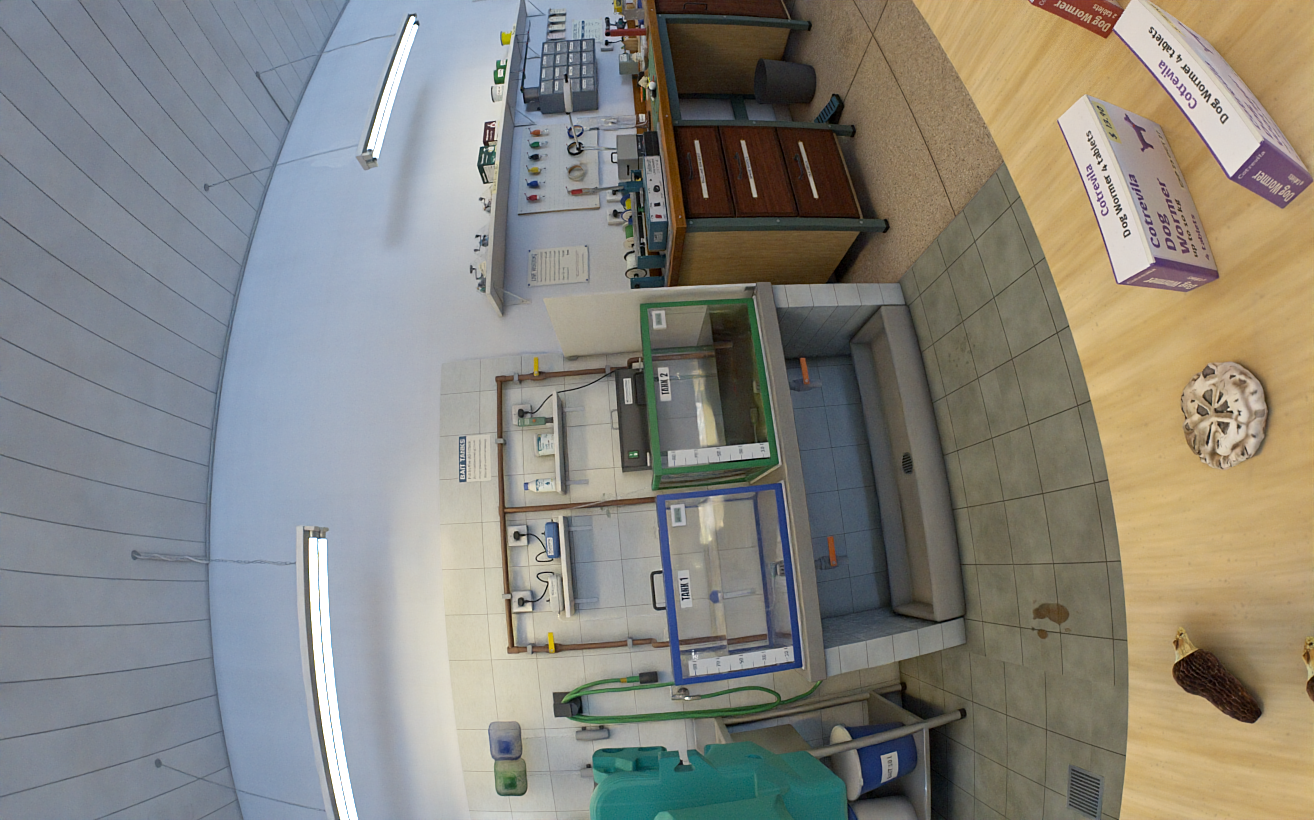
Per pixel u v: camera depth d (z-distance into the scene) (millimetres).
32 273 912
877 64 1778
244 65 2059
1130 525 210
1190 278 150
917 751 1533
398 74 2218
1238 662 128
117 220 1362
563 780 1848
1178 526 178
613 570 2108
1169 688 167
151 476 1631
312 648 1444
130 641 1306
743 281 2338
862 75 1919
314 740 1328
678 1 2277
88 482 1238
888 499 2001
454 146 2660
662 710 1962
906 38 1533
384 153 2631
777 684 2017
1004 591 1376
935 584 1597
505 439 2223
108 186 1264
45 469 1006
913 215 1755
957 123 1385
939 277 1644
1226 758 117
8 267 782
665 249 2128
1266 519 125
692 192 1911
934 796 1657
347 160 2609
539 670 1973
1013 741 1246
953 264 1551
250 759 1704
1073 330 248
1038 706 1162
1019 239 1217
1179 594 173
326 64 2860
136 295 1546
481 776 1822
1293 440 113
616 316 1985
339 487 2119
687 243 1988
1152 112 160
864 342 2166
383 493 2130
